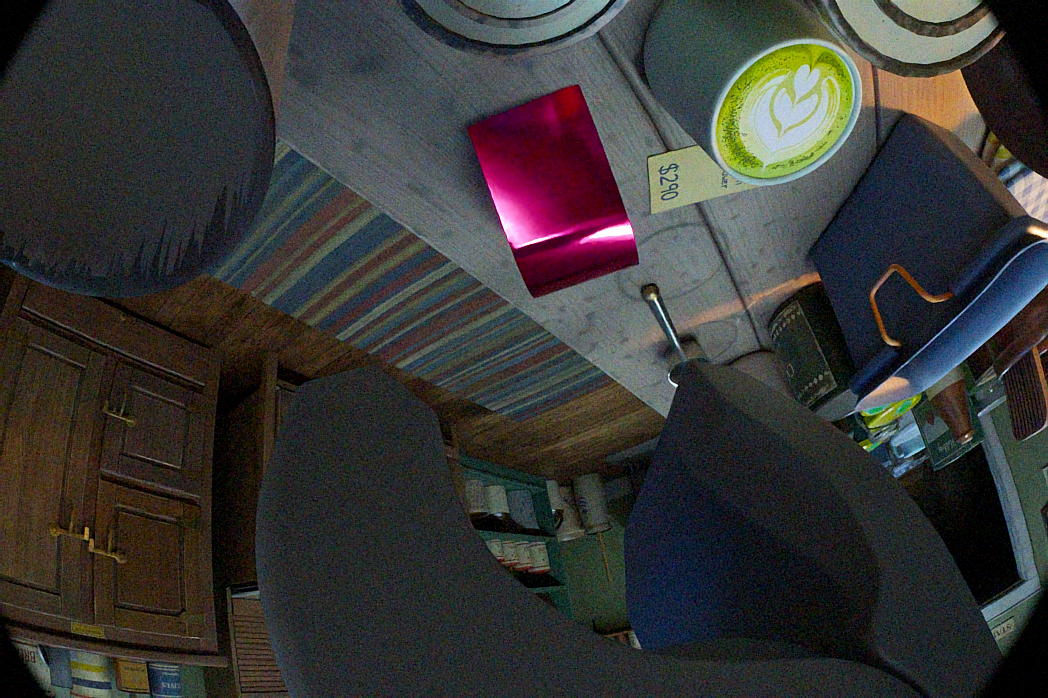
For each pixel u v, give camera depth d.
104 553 0.946
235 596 1.399
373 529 0.051
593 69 0.227
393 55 0.203
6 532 0.712
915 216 0.264
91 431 1.064
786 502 0.074
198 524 1.260
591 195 0.245
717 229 0.348
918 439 1.049
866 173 0.307
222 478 1.630
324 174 1.130
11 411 0.845
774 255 0.388
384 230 1.334
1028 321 0.338
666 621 0.106
